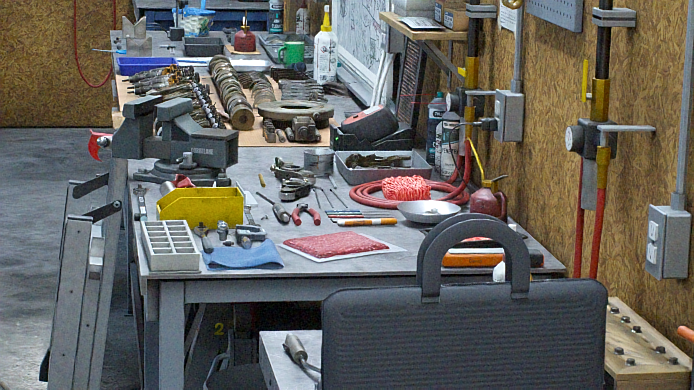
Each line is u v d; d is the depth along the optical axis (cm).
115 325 606.6
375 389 222.5
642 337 280.7
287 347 285.9
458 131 431.8
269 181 428.4
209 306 462.8
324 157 435.5
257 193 403.4
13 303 630.8
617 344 276.4
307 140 481.4
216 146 419.0
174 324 340.9
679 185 278.8
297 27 718.3
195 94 505.7
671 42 287.3
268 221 384.3
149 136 431.2
